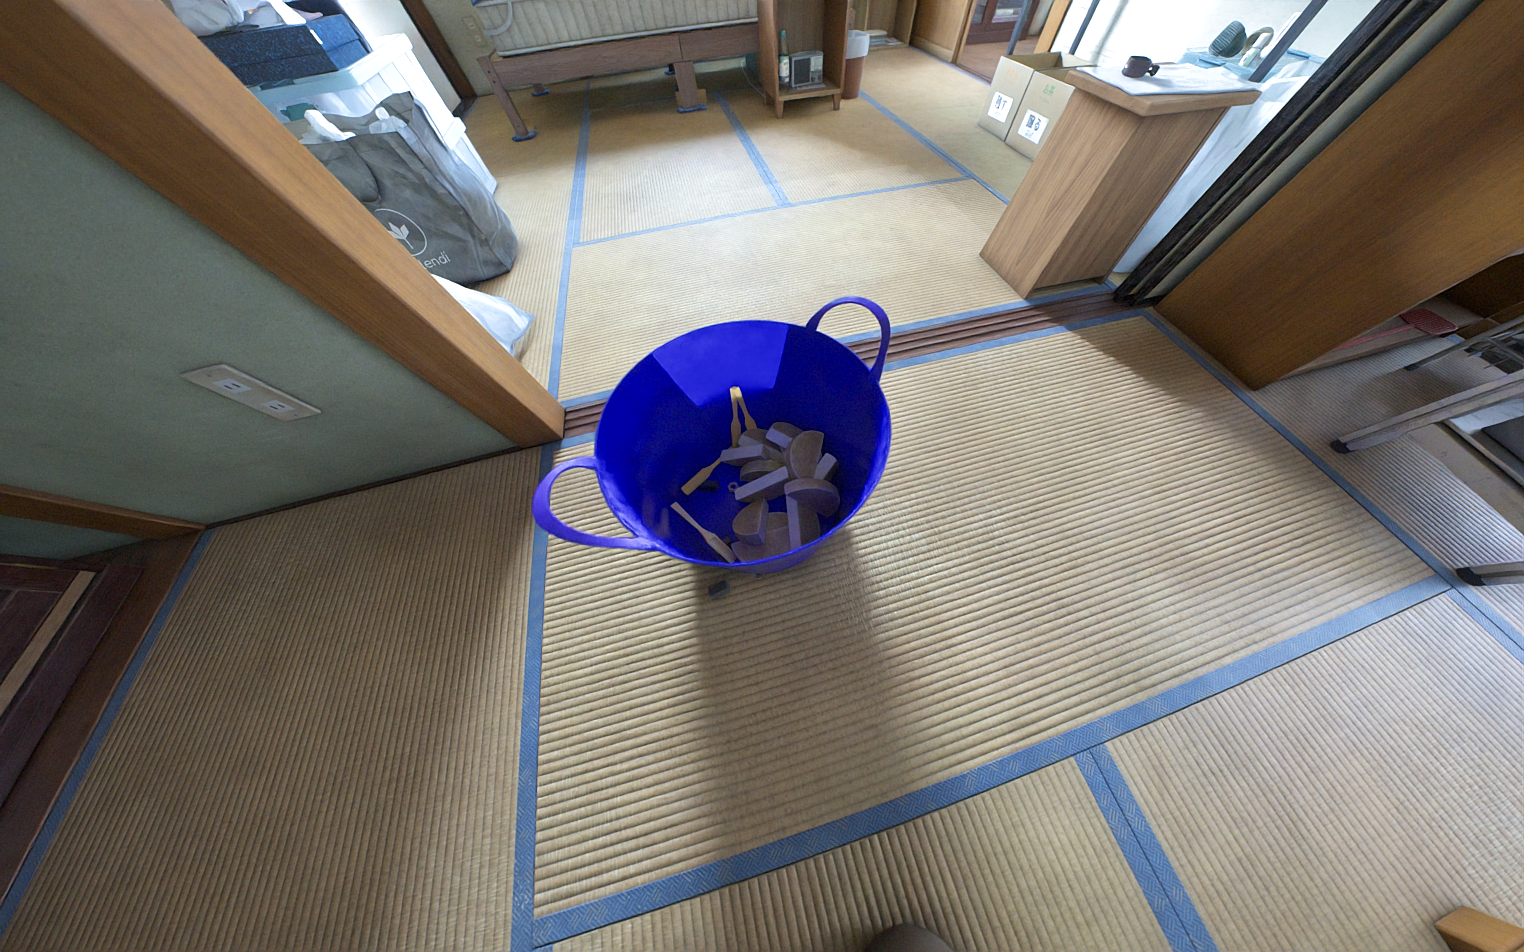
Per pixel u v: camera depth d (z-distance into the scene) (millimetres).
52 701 568
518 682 588
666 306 1078
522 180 1619
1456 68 508
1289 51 1016
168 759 539
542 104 2237
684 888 458
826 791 507
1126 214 869
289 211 363
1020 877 452
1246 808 473
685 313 1057
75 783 523
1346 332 684
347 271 427
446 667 602
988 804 491
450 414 694
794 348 584
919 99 1988
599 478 421
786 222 1306
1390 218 602
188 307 416
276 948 432
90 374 443
